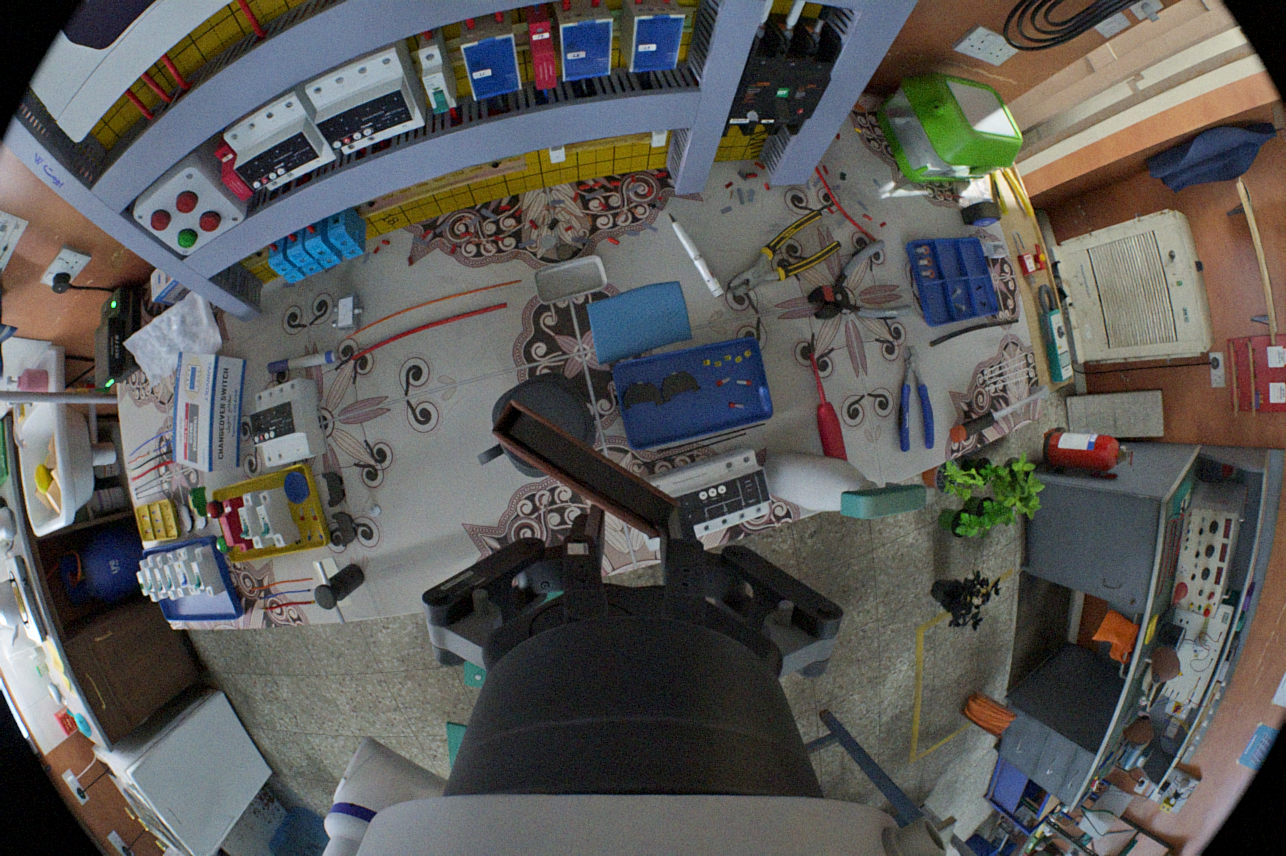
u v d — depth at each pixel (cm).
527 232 60.3
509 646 11.0
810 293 65.6
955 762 164.8
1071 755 105.0
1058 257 139.5
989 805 176.1
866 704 152.9
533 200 60.3
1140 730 70.8
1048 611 170.3
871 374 67.6
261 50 17.5
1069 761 104.8
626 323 62.2
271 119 25.3
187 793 53.6
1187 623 79.0
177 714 80.1
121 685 54.0
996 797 162.0
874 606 151.8
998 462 160.4
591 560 15.1
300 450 51.0
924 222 69.5
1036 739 133.8
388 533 57.8
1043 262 72.9
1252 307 49.1
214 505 48.2
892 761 157.0
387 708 126.9
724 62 37.1
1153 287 96.0
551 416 46.5
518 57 36.2
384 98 28.6
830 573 148.6
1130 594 94.4
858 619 150.8
